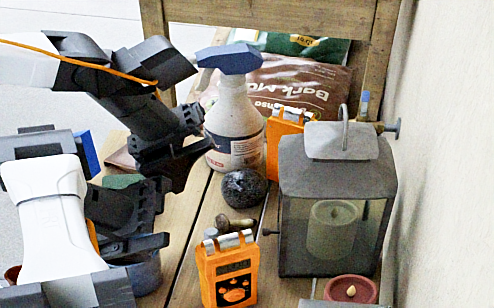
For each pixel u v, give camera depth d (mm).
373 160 945
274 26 1656
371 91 1792
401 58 1881
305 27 1654
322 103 2083
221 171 1249
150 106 940
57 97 2453
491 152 599
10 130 2310
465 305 609
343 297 981
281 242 1018
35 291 583
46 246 625
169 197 1200
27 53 804
